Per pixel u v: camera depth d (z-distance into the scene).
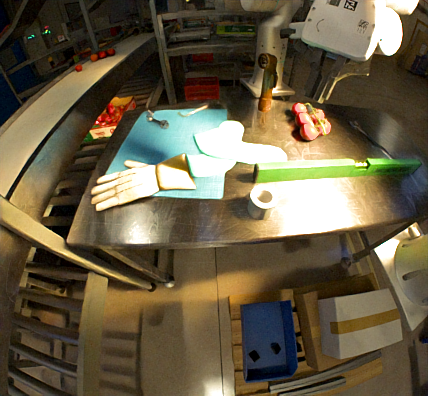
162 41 1.310
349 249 1.071
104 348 0.776
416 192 0.391
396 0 0.154
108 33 4.981
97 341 0.484
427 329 0.634
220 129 0.541
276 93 0.692
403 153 0.494
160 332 0.852
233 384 0.682
